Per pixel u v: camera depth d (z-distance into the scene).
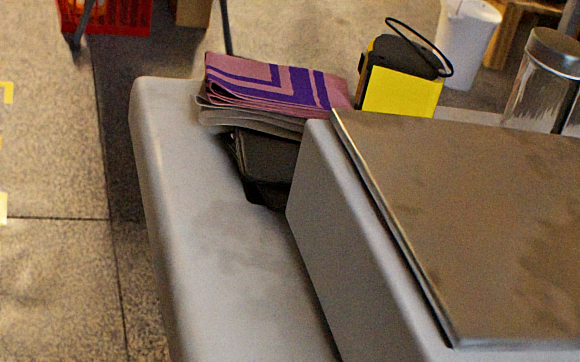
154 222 0.474
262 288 0.422
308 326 0.405
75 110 2.105
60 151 1.939
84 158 1.933
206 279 0.419
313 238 0.409
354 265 0.357
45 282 1.569
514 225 0.357
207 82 0.576
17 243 1.644
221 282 0.419
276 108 0.529
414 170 0.378
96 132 2.037
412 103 0.584
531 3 2.830
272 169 0.485
